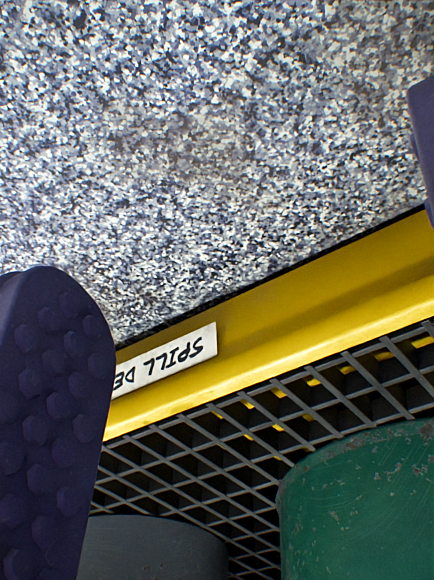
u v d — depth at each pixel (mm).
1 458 64
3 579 60
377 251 661
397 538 663
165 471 864
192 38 547
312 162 635
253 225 698
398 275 622
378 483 703
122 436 776
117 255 739
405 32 536
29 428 68
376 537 675
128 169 650
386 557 660
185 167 645
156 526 923
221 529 979
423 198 662
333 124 602
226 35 544
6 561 61
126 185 665
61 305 79
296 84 574
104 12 534
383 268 641
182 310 805
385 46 545
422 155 51
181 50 555
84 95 591
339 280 670
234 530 994
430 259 610
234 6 526
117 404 768
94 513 958
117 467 855
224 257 735
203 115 601
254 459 805
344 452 747
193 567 916
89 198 679
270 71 566
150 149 631
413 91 57
